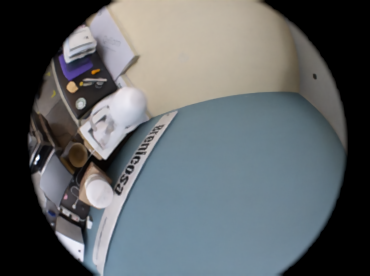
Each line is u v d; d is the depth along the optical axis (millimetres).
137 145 669
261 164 211
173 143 469
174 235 169
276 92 398
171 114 710
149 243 157
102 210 314
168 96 772
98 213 302
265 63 302
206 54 420
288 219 69
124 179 387
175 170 340
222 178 244
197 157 340
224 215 170
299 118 199
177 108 851
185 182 287
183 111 728
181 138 469
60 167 133
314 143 106
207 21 206
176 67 547
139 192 329
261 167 205
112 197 313
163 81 663
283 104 301
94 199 220
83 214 263
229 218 159
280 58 201
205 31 278
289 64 183
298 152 149
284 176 147
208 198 220
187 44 385
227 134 354
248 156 250
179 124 589
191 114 622
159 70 587
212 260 87
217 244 120
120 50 359
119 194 323
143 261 98
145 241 164
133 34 294
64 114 410
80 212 244
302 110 202
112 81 568
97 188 252
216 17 161
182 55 462
